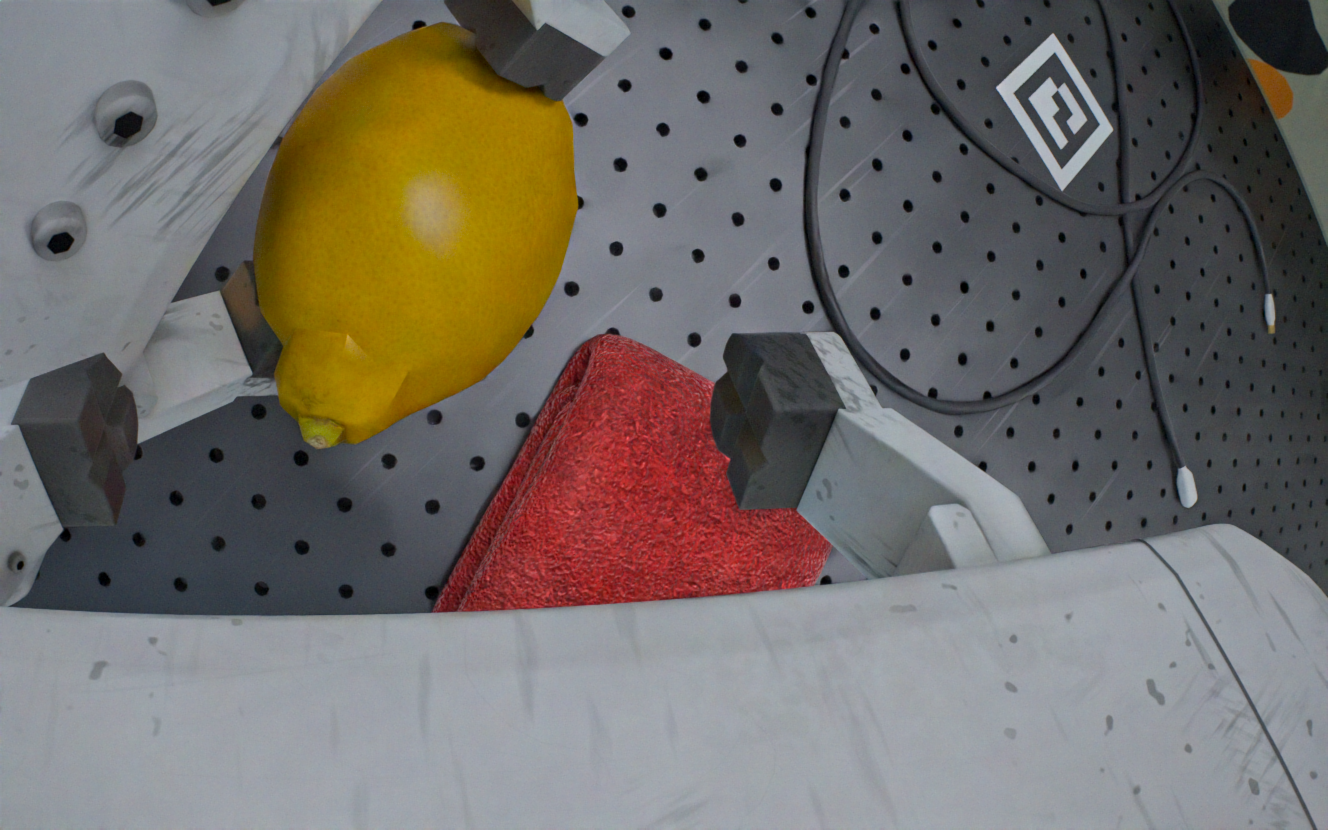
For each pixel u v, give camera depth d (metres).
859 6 0.376
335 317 0.105
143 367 0.115
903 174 0.387
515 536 0.324
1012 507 0.091
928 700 0.061
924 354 0.395
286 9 0.066
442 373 0.114
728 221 0.363
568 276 0.344
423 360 0.111
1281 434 0.501
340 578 0.325
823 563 0.363
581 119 0.349
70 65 0.055
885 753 0.057
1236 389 0.477
